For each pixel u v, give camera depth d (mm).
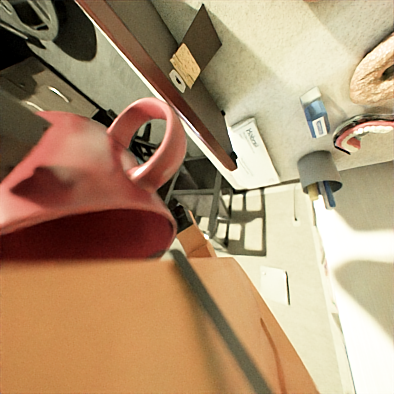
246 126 265
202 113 137
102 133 78
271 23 161
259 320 70
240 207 2055
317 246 971
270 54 183
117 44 87
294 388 51
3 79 824
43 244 76
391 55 148
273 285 1278
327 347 966
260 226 1710
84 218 108
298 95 217
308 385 55
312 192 283
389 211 279
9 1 687
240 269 103
